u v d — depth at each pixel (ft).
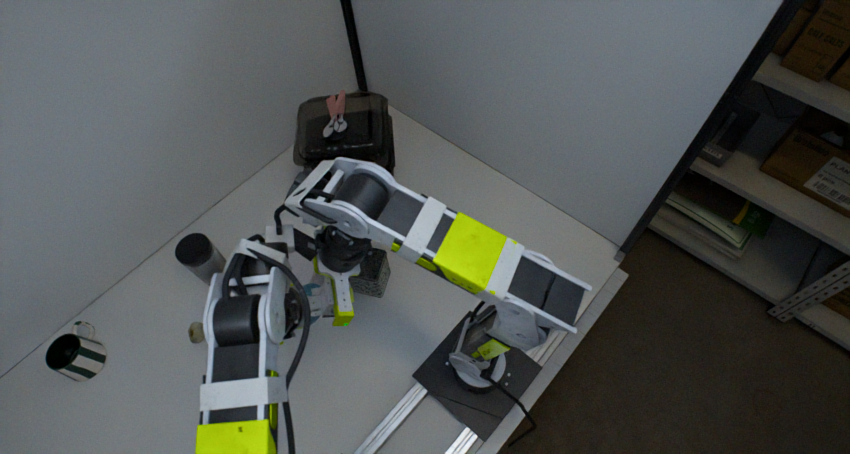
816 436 5.086
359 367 3.109
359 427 2.902
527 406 2.900
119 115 2.875
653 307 6.101
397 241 1.569
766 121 5.504
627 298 6.199
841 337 5.350
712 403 5.395
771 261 5.962
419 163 4.024
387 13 3.495
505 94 3.196
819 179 4.673
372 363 3.117
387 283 3.430
